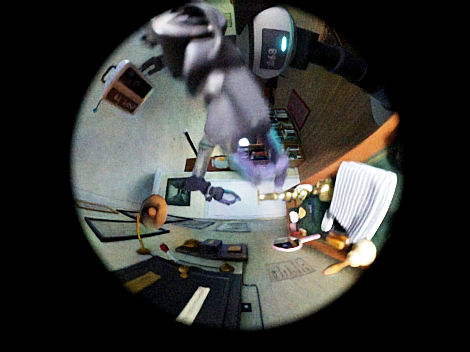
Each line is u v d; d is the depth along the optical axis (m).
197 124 4.781
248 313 0.084
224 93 0.053
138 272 0.088
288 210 0.668
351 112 0.632
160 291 0.068
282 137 1.900
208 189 0.342
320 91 1.021
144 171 1.790
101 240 0.153
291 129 1.988
